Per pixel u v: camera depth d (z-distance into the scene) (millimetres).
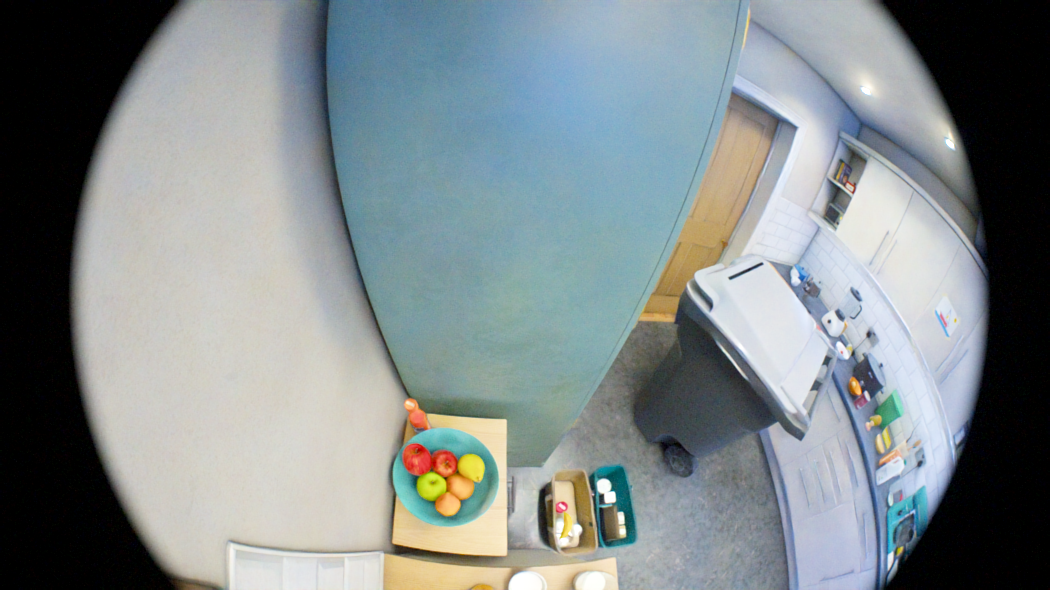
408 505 540
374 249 454
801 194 1429
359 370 536
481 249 467
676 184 387
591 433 1705
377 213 407
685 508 1319
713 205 1787
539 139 345
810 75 796
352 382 500
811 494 926
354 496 431
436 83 283
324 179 352
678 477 1483
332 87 258
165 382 89
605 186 394
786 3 344
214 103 103
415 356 675
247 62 118
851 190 1068
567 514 1212
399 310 560
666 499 1376
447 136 335
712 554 1047
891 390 741
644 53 255
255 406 218
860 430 734
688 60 252
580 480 1354
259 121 179
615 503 1322
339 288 449
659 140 340
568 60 270
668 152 352
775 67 858
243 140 165
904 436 482
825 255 1553
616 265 497
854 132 933
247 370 213
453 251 467
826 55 489
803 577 557
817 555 579
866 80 358
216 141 127
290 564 167
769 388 799
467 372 726
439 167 366
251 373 220
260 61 135
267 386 247
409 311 563
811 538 722
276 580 123
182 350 117
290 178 269
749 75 949
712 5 183
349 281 486
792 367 851
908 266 594
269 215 243
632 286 533
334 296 432
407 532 542
